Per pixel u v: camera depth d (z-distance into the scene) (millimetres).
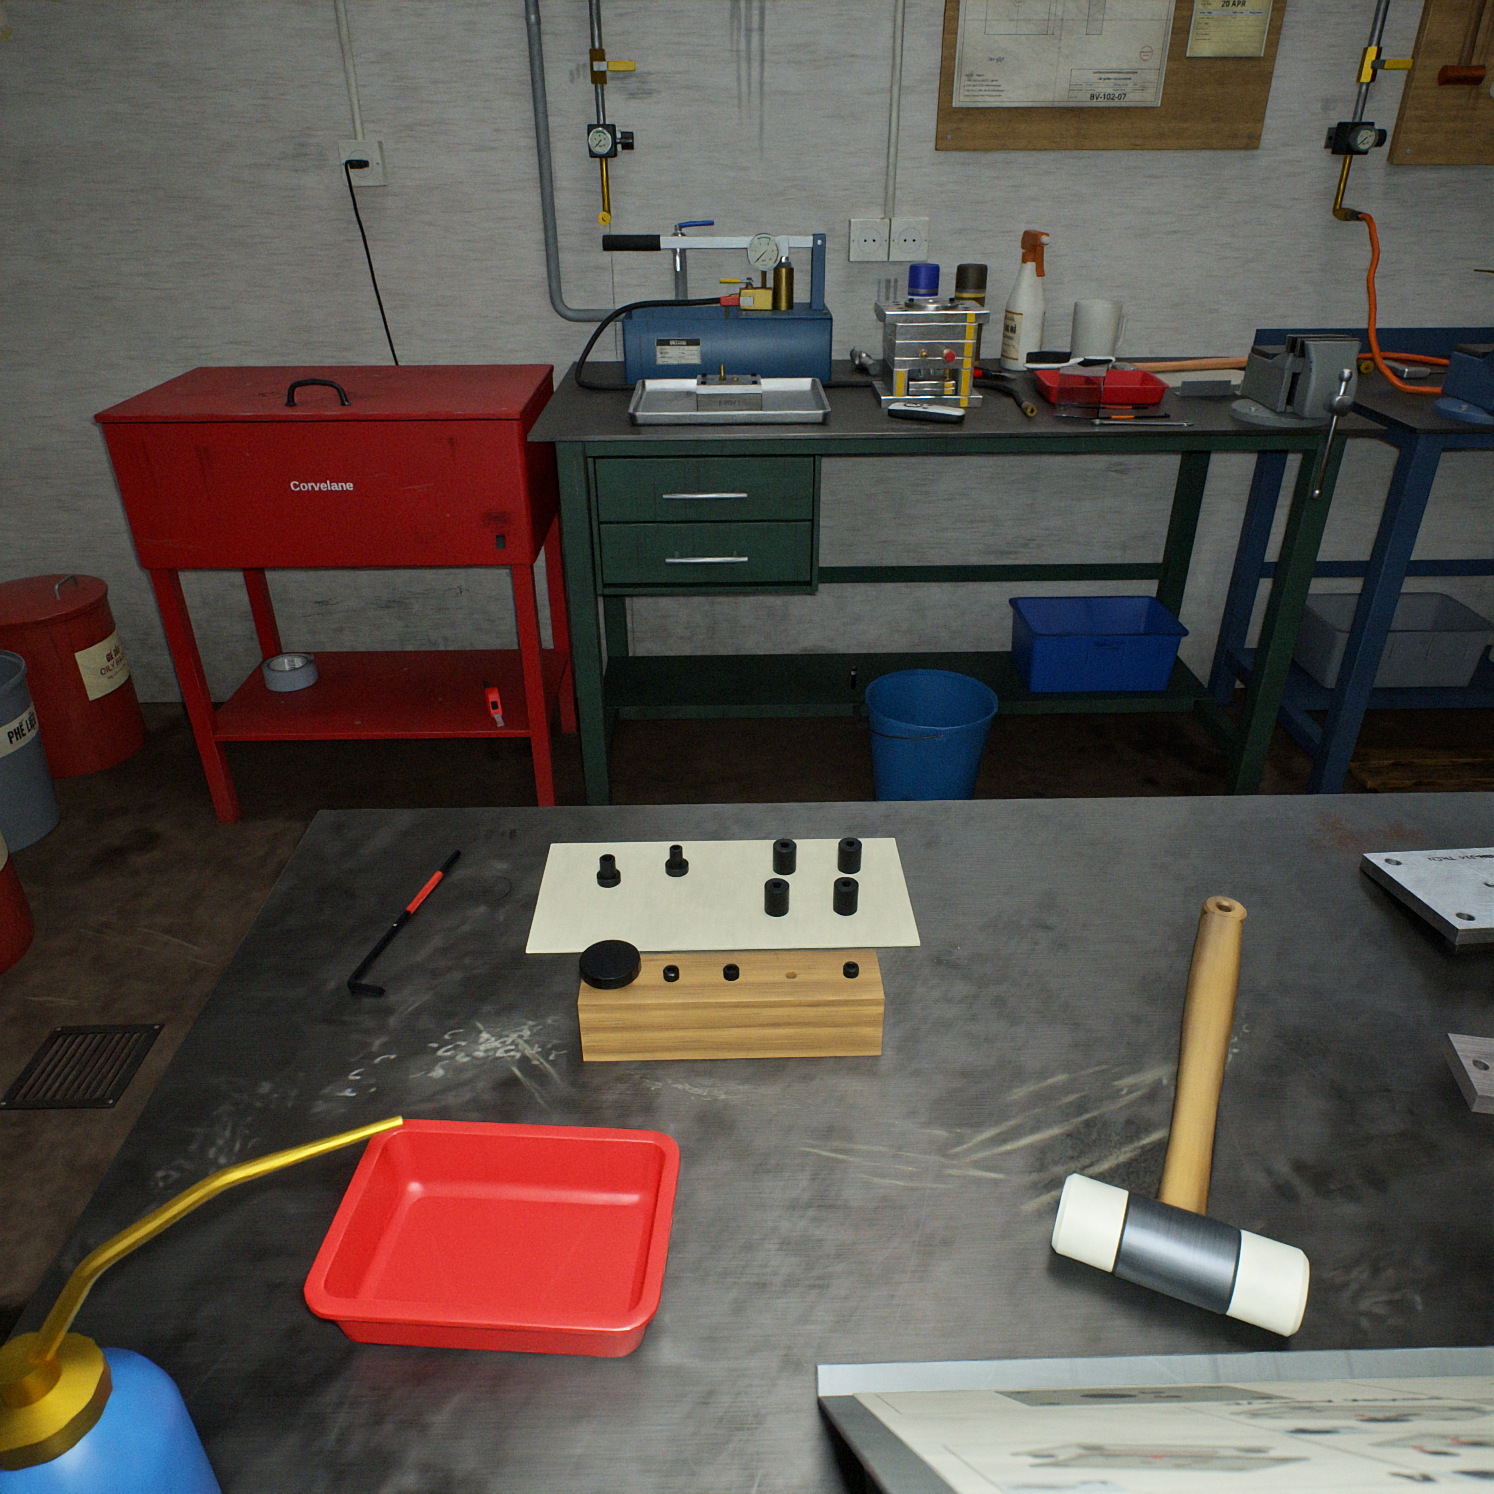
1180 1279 515
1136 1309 531
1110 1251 527
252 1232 569
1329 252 2457
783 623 2850
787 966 678
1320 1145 616
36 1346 377
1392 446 2669
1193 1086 620
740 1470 468
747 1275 547
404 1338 506
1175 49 2249
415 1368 506
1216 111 2304
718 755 2663
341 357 2511
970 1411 403
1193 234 2432
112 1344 517
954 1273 548
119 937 2070
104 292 2434
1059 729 2773
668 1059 673
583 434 1925
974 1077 660
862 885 823
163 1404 413
